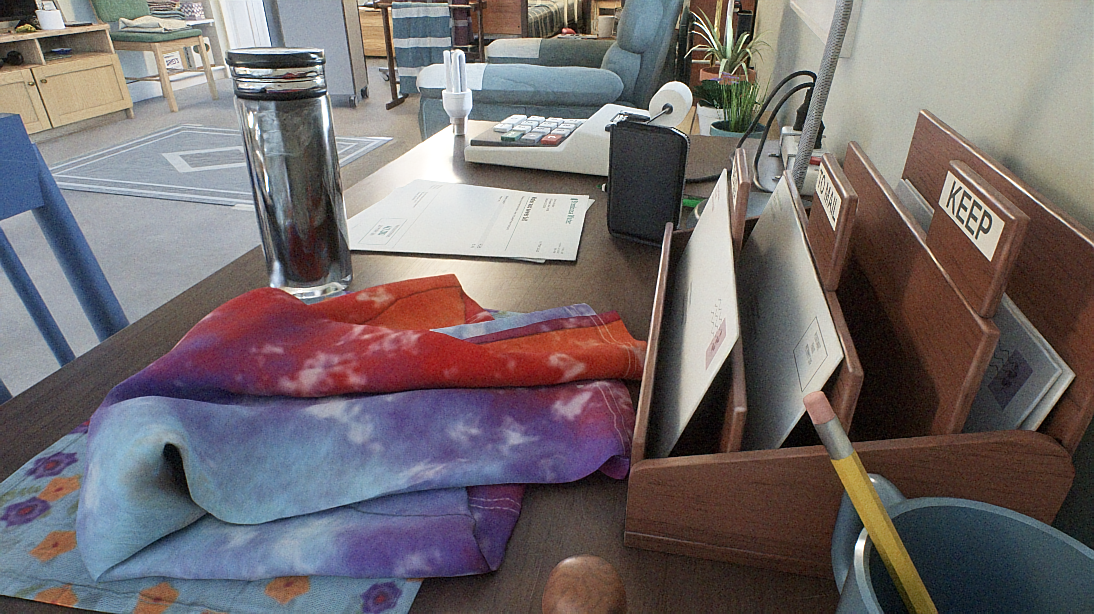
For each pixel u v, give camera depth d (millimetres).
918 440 257
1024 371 268
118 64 4043
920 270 301
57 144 3670
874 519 192
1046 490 253
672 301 475
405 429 366
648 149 584
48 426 388
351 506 325
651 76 2204
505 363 391
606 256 606
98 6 4161
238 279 559
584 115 2167
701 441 365
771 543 294
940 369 268
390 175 814
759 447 307
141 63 4690
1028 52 397
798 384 291
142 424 304
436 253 604
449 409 379
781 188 455
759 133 1223
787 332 331
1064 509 305
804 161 588
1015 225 222
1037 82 381
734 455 278
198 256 2374
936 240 286
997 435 248
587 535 319
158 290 2140
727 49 1620
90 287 606
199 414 352
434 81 2205
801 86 791
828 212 316
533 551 310
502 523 319
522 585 294
